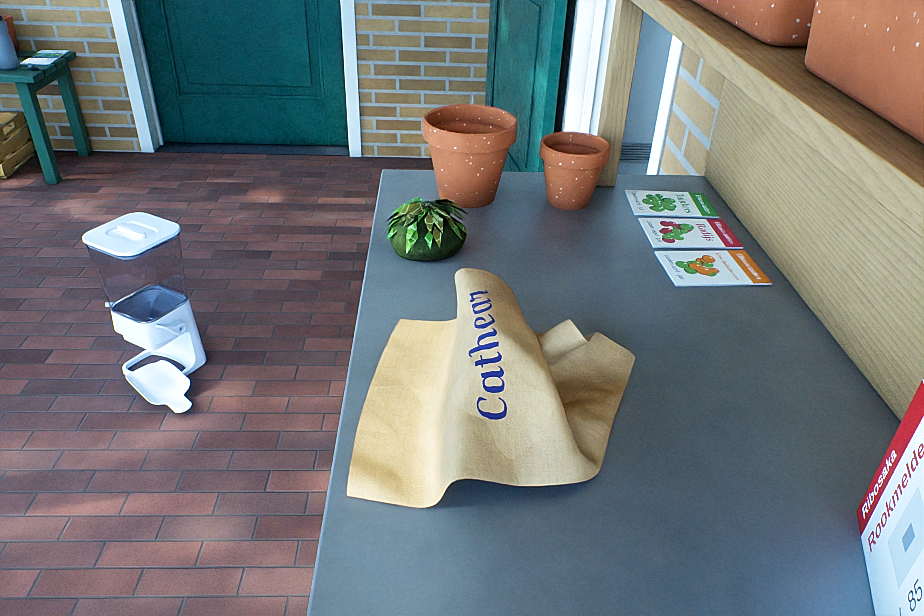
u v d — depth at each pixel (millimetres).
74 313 2155
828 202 704
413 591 443
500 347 551
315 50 3148
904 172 340
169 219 2700
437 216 777
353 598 438
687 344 677
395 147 3286
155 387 1855
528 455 514
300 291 2304
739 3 592
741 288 768
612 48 893
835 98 441
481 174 879
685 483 527
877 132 389
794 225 770
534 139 2351
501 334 559
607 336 683
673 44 1238
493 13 2818
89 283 2300
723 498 516
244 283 2333
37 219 2662
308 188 2982
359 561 461
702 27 608
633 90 2755
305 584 1401
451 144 847
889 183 347
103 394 1851
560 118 2375
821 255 716
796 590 454
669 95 1256
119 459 1662
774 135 817
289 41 3118
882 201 353
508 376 539
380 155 3305
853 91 431
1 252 2447
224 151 3286
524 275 775
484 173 880
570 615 433
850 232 666
